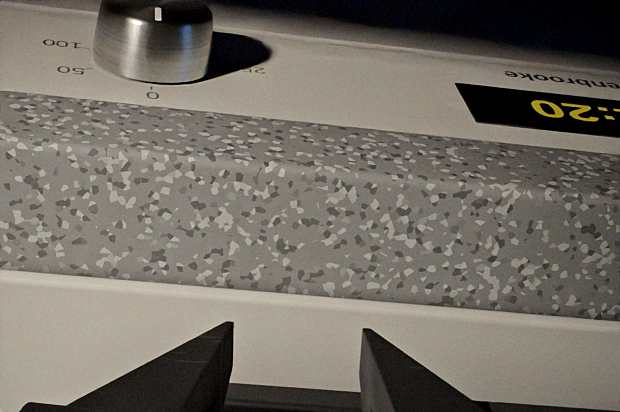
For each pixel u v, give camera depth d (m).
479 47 0.572
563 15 0.638
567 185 0.423
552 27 0.617
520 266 0.425
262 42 0.535
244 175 0.402
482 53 0.566
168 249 0.410
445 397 0.230
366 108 0.486
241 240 0.411
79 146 0.394
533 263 0.425
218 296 0.412
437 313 0.423
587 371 0.437
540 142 0.482
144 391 0.225
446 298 0.427
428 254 0.420
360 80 0.512
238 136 0.418
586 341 0.432
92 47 0.500
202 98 0.470
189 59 0.476
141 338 0.415
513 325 0.427
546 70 0.558
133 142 0.402
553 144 0.482
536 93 0.528
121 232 0.406
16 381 0.417
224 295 0.412
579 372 0.437
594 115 0.514
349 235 0.414
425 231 0.416
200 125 0.421
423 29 0.583
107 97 0.458
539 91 0.533
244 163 0.402
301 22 0.566
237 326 0.417
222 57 0.512
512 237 0.420
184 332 0.416
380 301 0.423
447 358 0.430
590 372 0.437
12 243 0.404
